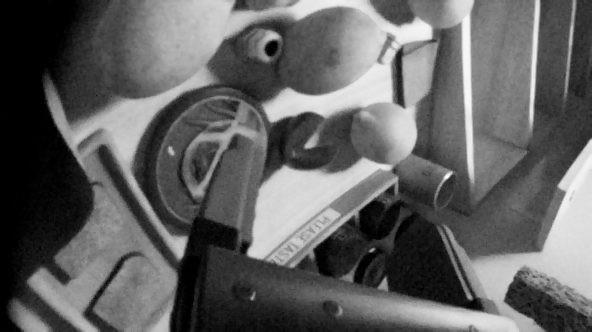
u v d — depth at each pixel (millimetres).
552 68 883
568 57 847
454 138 520
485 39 638
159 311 176
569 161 861
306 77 203
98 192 96
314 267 358
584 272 613
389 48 305
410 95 409
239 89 181
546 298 450
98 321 118
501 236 613
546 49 850
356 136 331
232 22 148
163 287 180
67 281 86
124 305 137
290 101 248
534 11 567
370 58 227
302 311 52
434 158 561
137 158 126
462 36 400
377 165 442
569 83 1145
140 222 142
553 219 557
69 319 88
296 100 254
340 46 199
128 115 106
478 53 665
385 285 480
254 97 199
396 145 353
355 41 205
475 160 709
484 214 639
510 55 647
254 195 64
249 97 194
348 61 212
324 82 215
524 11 572
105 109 86
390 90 381
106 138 90
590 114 1138
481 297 123
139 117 115
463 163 547
